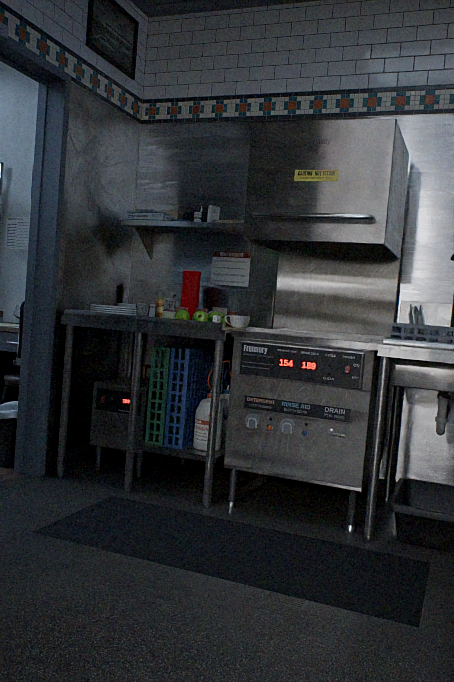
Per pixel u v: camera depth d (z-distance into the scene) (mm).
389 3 3417
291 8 3613
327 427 2862
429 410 3380
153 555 2413
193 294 3608
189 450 3173
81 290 3549
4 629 1806
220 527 2779
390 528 2965
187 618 1955
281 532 2777
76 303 3516
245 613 2018
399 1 3398
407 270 3408
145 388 3401
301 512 3097
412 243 3396
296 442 2916
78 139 3393
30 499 2963
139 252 3996
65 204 3336
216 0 3650
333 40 3530
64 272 3387
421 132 3369
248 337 2991
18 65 3062
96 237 3638
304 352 2874
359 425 2810
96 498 3057
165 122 3914
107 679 1608
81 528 2630
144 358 3997
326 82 3548
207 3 3705
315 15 3564
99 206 3637
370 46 3458
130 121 3862
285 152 2910
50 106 3276
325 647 1850
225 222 3491
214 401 3012
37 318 3330
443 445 3358
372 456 2752
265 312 3649
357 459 2816
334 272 3455
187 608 2020
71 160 3353
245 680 1652
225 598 2111
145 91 3960
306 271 3512
